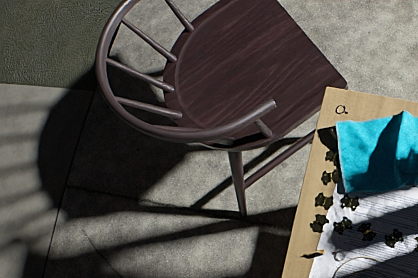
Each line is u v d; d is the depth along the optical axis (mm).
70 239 2059
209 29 1680
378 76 2137
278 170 2086
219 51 1673
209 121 1640
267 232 2052
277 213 2062
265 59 1662
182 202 2073
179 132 1321
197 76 1664
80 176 2097
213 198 2074
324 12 2183
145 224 2063
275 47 1665
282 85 1645
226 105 1648
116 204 2076
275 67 1656
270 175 2084
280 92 1642
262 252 2042
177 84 1659
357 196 1265
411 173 1253
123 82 2154
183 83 1661
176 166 2095
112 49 2180
